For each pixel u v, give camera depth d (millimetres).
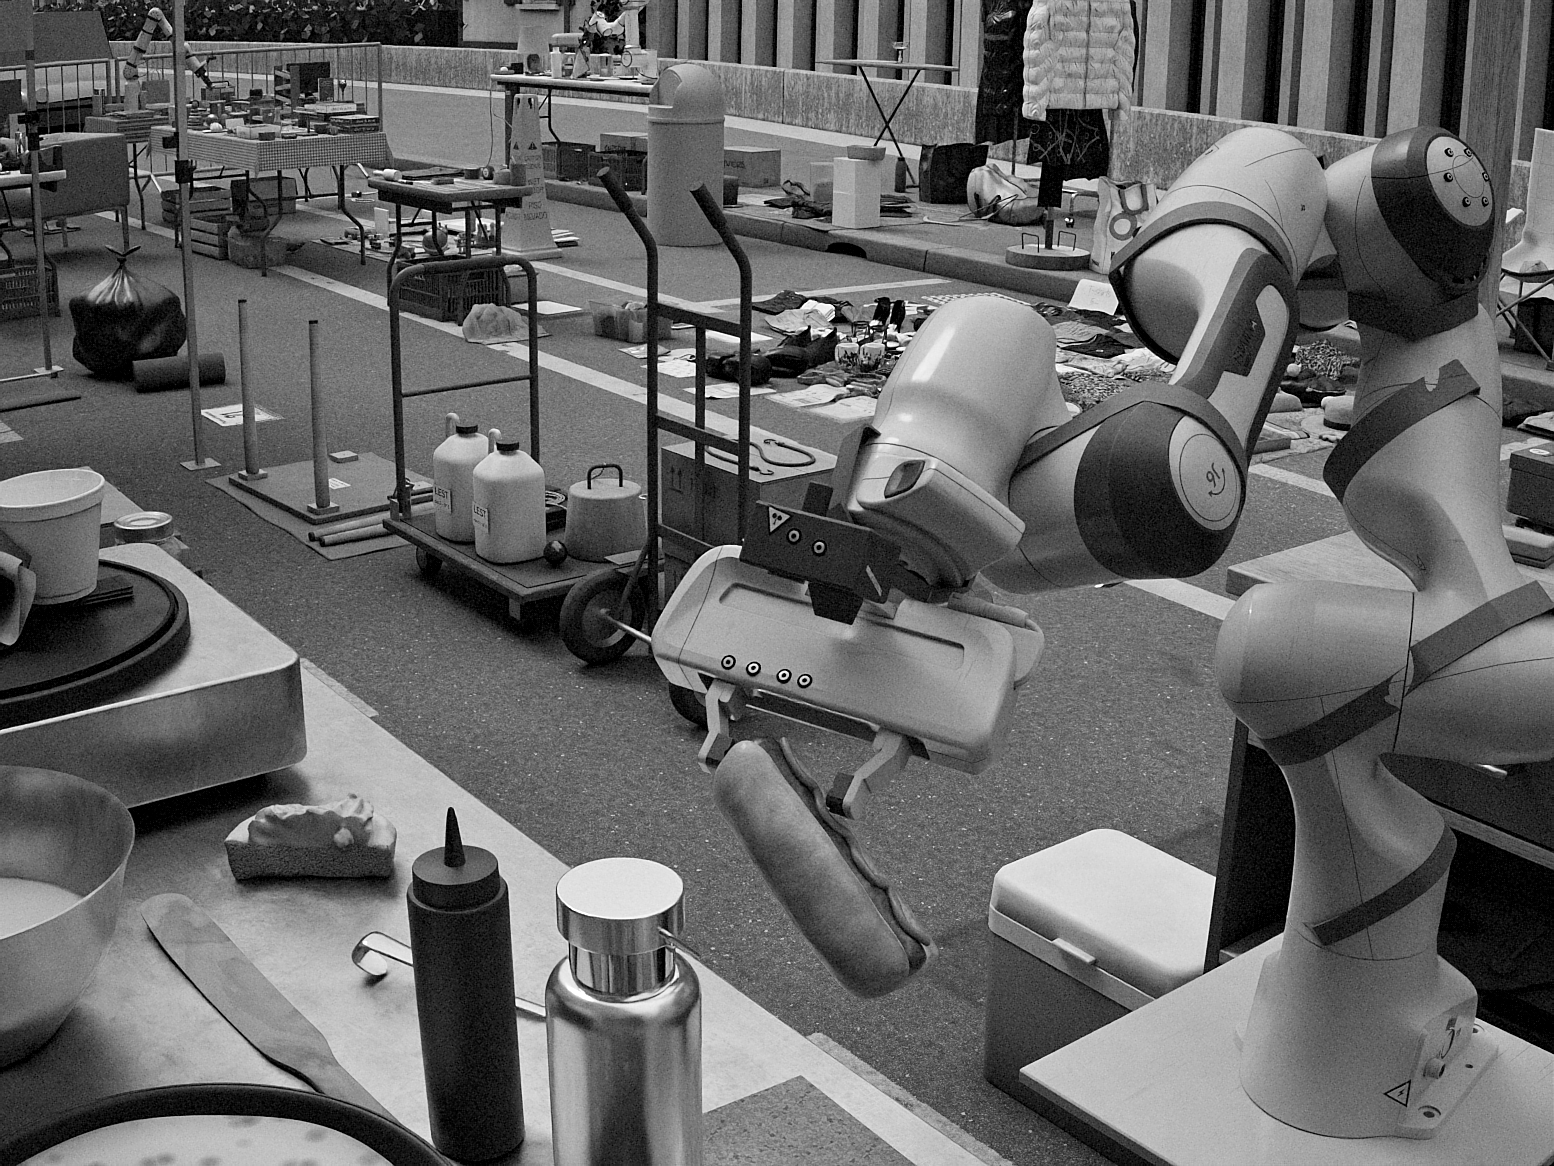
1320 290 1240
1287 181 1151
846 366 7103
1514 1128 1220
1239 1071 1299
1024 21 8807
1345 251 1208
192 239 10144
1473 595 1127
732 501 3815
